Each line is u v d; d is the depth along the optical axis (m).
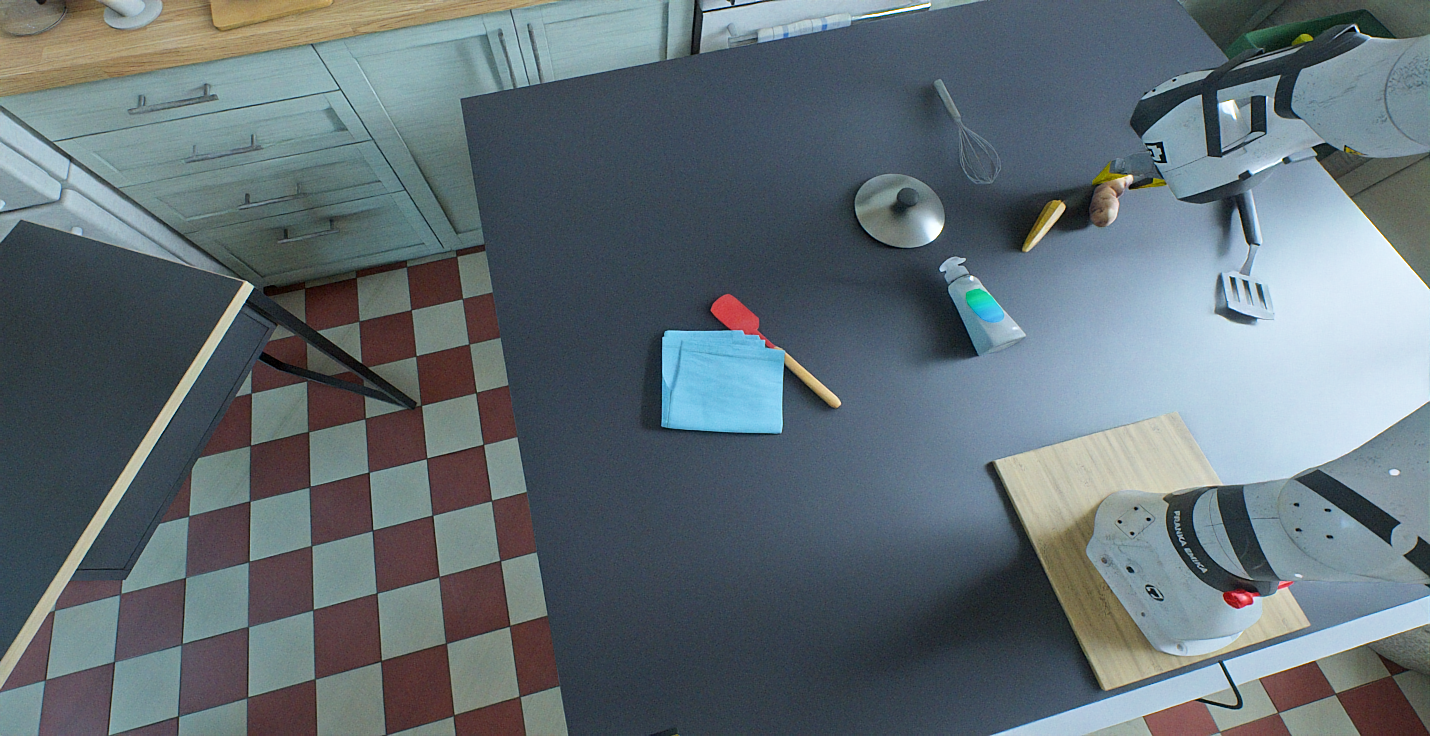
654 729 0.728
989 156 1.000
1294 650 0.765
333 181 1.442
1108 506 0.811
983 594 0.788
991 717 0.733
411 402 1.672
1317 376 0.909
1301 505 0.505
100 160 1.217
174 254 1.468
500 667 1.452
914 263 0.987
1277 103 0.619
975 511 0.830
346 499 1.610
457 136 1.408
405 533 1.575
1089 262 0.988
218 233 1.498
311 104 1.219
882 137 1.092
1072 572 0.791
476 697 1.427
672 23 1.256
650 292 0.966
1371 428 0.877
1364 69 0.545
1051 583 0.790
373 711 1.416
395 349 1.783
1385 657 1.445
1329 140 0.585
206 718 1.410
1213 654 0.753
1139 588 0.767
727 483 0.845
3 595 0.799
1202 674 0.754
